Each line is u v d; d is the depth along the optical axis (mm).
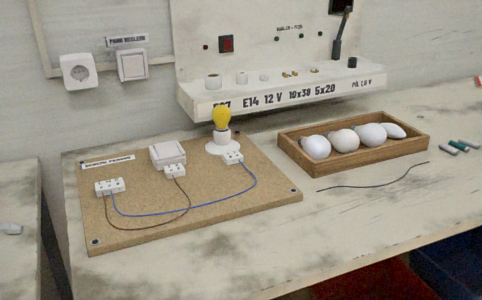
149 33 982
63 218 1107
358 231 739
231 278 644
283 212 791
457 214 779
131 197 809
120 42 964
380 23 1231
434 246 1565
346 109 1228
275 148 1019
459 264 1599
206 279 643
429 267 1414
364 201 819
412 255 1477
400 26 1265
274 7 1062
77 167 914
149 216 755
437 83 1416
